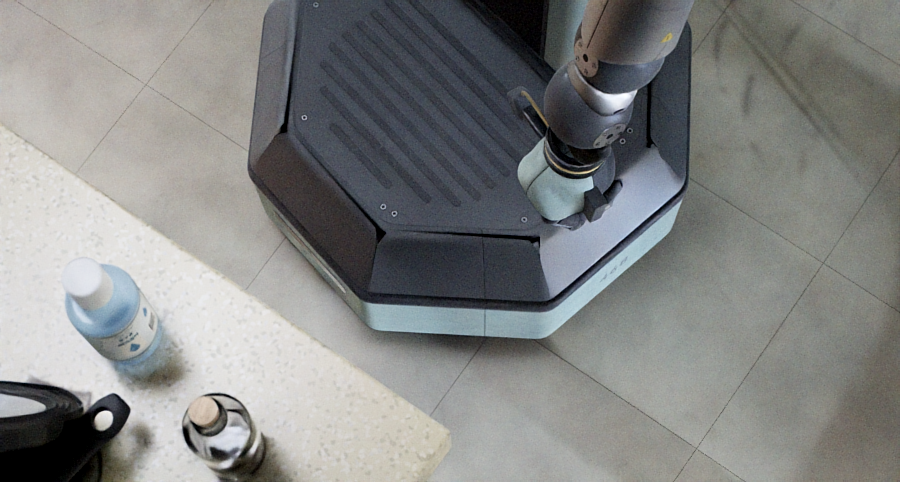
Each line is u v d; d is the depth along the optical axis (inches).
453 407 68.36
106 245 33.15
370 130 60.78
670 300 68.42
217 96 73.01
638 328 68.28
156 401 32.23
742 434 66.73
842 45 70.30
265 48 64.55
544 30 57.38
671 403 67.37
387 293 61.85
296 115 61.27
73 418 29.18
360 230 60.47
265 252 70.95
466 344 68.95
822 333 67.35
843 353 67.05
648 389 67.62
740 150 69.65
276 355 32.18
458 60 61.07
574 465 67.21
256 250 71.02
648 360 67.91
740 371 67.36
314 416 31.80
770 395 66.98
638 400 67.55
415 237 59.73
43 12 75.08
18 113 73.95
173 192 72.12
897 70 69.74
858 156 69.01
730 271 68.43
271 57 63.77
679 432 67.04
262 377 32.10
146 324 30.92
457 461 67.80
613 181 50.59
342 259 62.04
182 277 32.79
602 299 68.76
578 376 68.08
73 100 73.78
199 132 72.68
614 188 50.55
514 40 60.71
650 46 39.73
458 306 62.09
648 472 66.80
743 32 70.95
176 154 72.55
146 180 72.41
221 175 72.05
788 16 70.90
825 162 69.10
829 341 67.24
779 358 67.31
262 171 63.27
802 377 67.01
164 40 73.99
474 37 61.23
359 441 31.58
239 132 72.46
